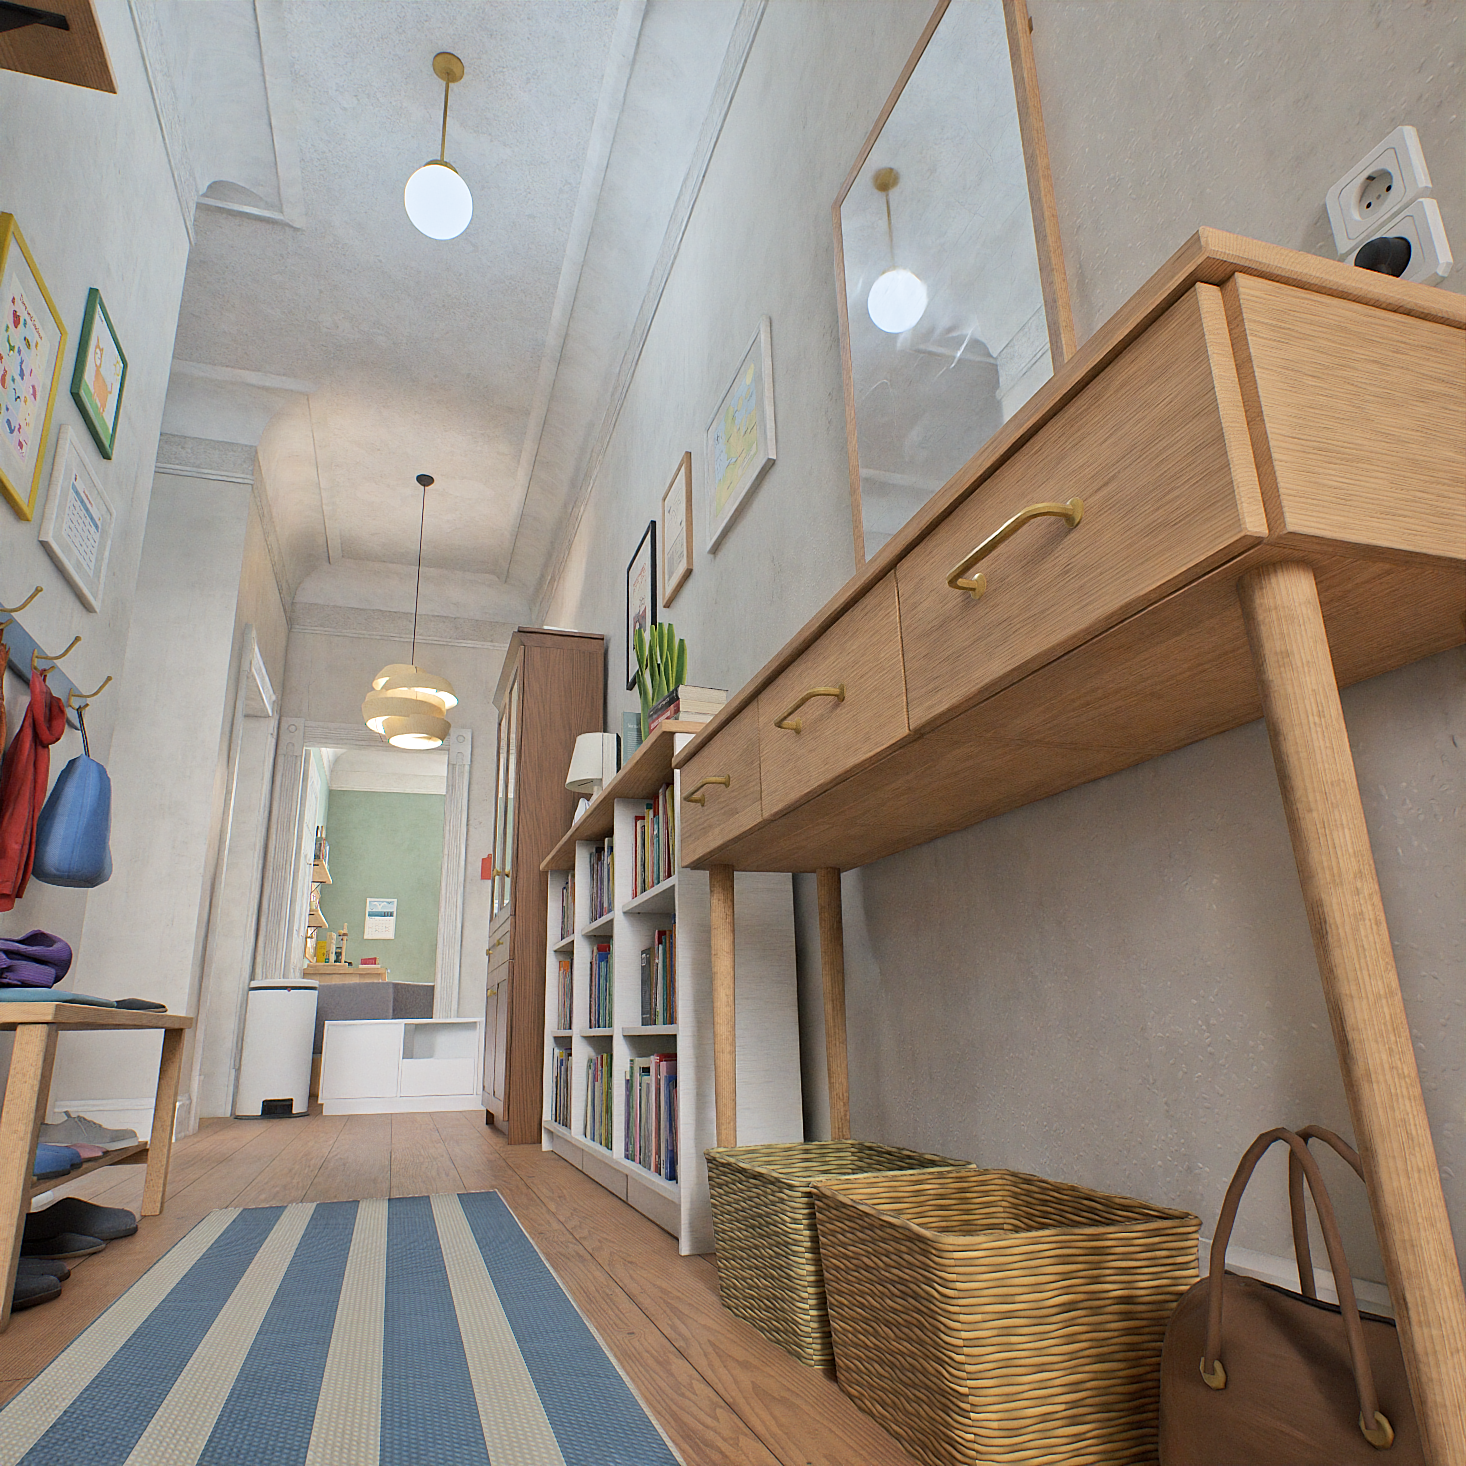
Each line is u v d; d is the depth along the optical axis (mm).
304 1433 973
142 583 4543
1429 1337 484
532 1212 2194
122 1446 954
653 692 2616
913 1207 1171
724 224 2891
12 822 2053
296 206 3723
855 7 2034
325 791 10221
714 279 2959
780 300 2368
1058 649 736
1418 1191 499
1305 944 882
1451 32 807
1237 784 966
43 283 2106
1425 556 597
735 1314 1358
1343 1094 838
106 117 2481
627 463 4090
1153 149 1141
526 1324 1323
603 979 2780
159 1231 2078
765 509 2375
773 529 2311
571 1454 912
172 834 4294
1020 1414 809
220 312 4278
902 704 950
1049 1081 1213
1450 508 610
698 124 3227
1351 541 576
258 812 5725
